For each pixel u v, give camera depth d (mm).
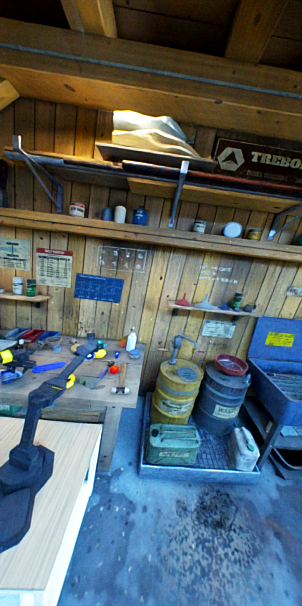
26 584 446
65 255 1439
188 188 1125
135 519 949
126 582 759
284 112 1049
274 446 1208
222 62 982
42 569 469
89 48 957
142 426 1494
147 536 895
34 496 603
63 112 1190
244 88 1010
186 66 984
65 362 1218
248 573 820
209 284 1527
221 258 1469
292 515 1042
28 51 957
